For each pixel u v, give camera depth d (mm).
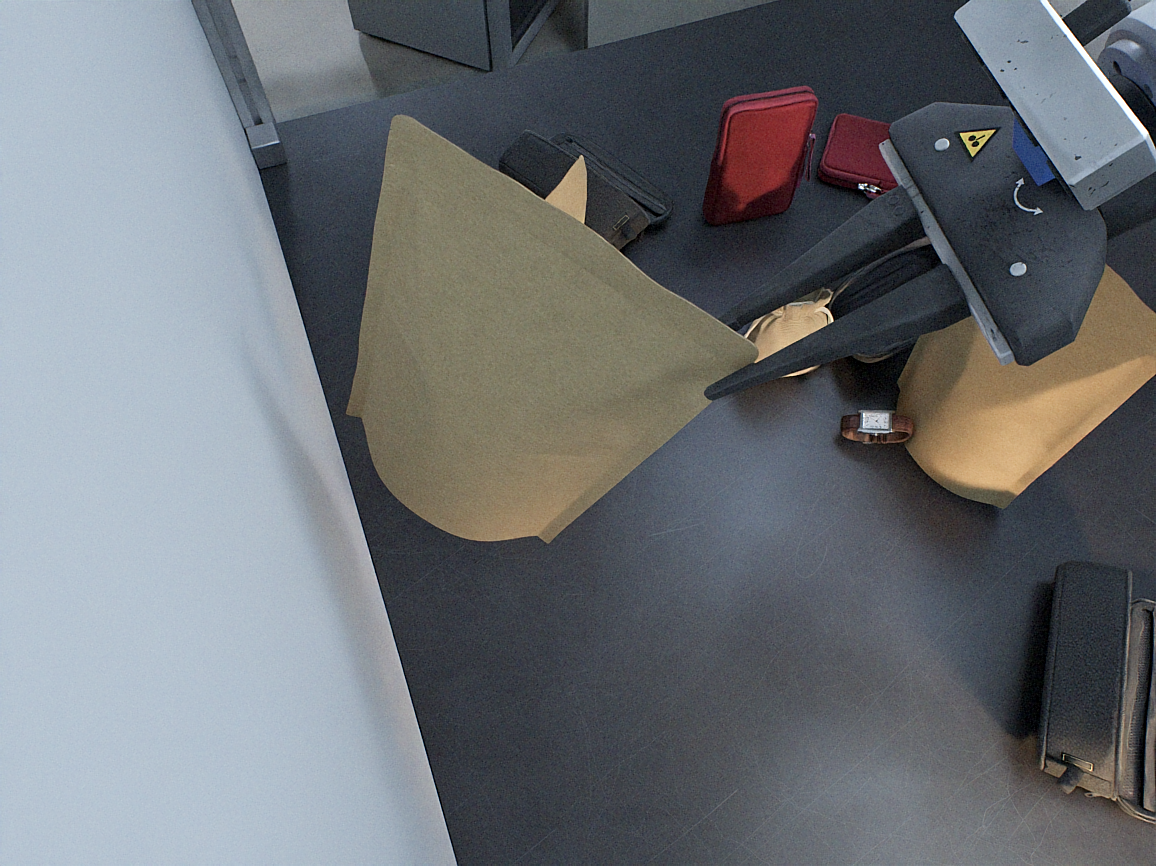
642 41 1314
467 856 775
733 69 1285
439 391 530
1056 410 798
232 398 417
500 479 571
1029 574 908
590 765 813
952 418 888
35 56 281
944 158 390
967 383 855
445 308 483
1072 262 351
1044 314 351
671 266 1105
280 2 2508
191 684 226
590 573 904
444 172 426
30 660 150
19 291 200
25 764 139
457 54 2353
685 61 1293
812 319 943
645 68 1285
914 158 397
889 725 833
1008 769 816
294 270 1096
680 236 1129
